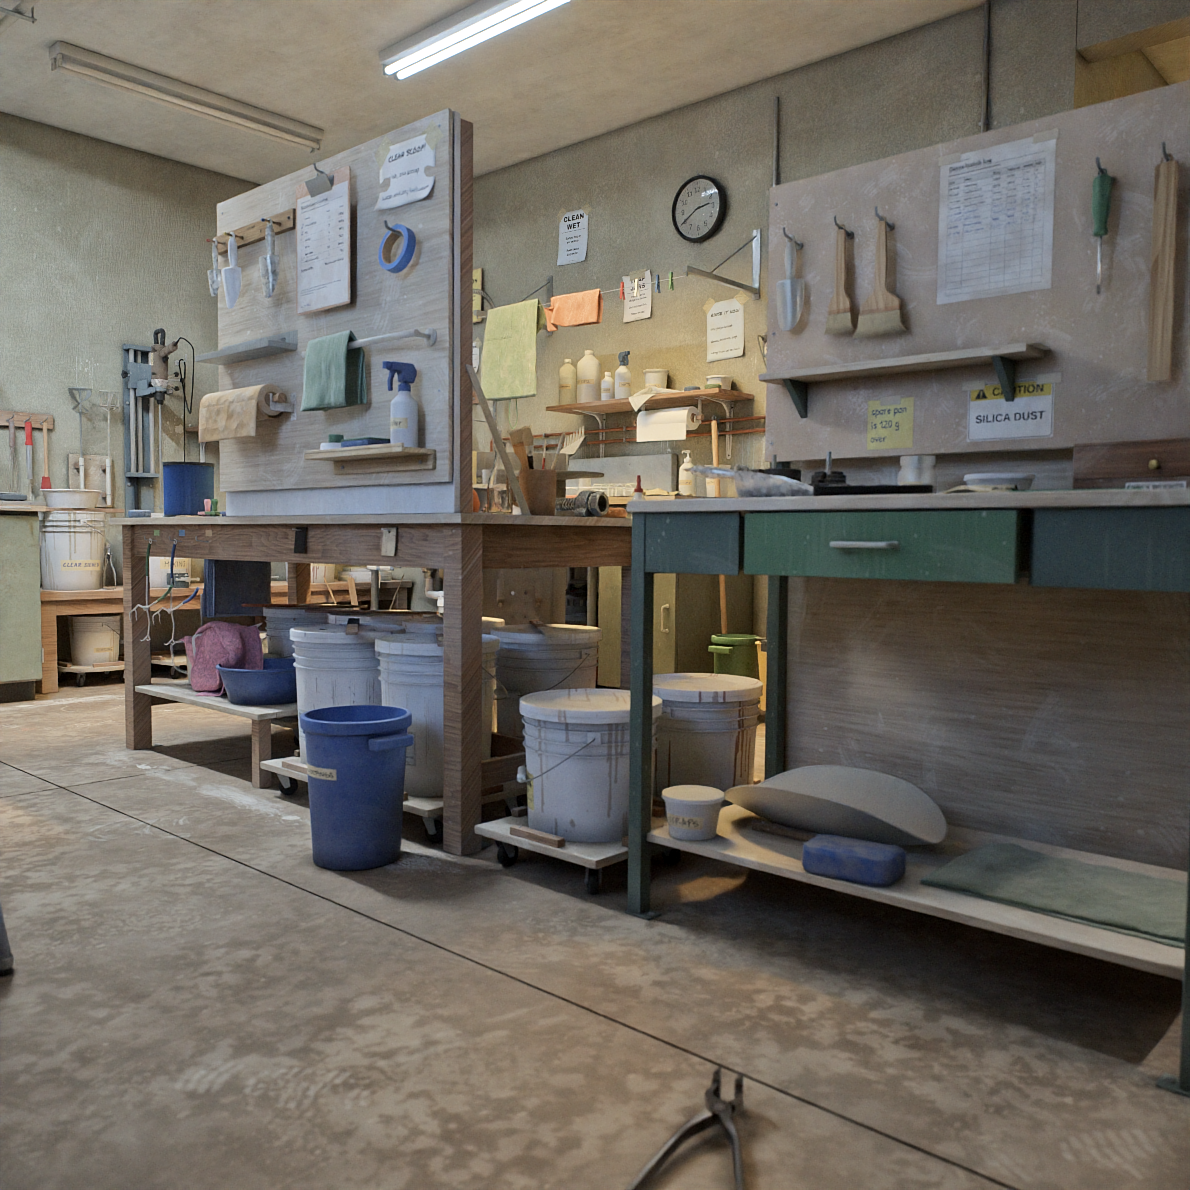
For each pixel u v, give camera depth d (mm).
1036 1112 1336
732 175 4612
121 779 3097
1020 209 1931
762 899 2115
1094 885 1702
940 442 2051
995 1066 1452
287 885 2175
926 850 1920
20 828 2576
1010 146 1940
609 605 4440
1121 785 1915
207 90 4646
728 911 2046
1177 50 4189
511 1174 1197
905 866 1825
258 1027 1548
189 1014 1588
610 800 2174
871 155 4165
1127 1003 1653
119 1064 1437
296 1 3864
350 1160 1221
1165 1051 1499
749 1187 1176
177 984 1693
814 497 1712
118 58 4341
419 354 2343
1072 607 1962
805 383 2237
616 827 2185
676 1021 1578
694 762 2462
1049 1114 1331
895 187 2095
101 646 5001
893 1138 1279
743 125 4564
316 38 4151
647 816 2018
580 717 2143
